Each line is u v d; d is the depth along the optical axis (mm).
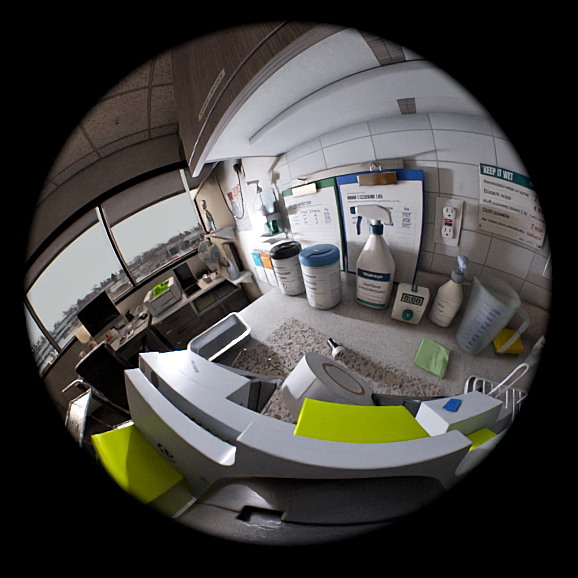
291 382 97
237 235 1011
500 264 109
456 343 184
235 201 789
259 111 143
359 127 210
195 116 130
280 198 544
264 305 511
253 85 63
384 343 274
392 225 296
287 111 151
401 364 218
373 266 311
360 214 281
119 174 616
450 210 175
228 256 1269
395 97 69
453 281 190
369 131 203
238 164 574
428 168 167
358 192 312
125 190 768
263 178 539
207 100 93
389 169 232
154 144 741
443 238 220
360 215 283
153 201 1053
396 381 192
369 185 277
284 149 364
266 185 552
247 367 307
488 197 85
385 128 173
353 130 225
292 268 461
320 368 101
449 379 139
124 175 665
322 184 370
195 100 102
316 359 118
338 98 104
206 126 135
